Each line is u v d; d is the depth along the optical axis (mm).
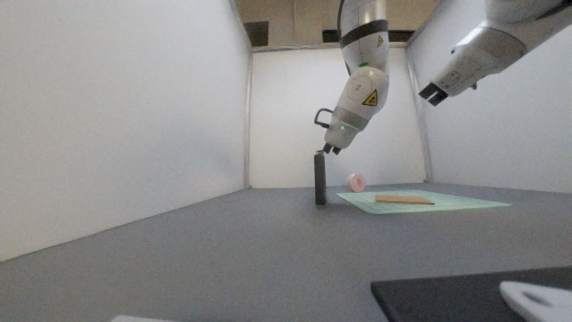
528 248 99
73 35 134
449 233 136
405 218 190
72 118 136
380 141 670
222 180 465
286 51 749
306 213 244
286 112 707
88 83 148
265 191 552
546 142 296
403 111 682
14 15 99
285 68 736
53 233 120
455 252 104
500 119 379
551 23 116
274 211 262
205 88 377
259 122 707
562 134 273
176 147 281
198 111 350
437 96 229
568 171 267
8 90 98
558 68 272
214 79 421
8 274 82
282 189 608
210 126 403
